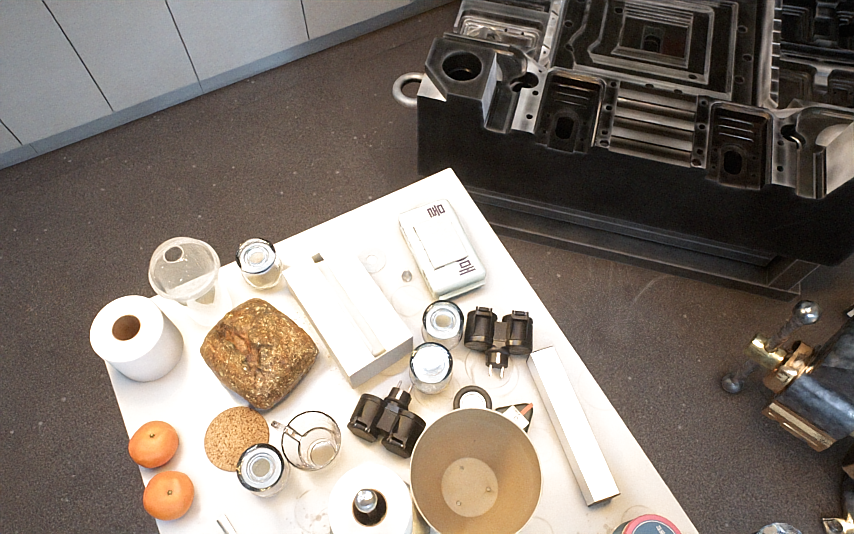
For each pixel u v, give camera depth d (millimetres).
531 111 1600
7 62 1794
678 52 1897
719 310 1913
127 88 2043
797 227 1618
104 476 1690
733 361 1841
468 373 1054
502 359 1021
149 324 985
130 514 1647
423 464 935
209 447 993
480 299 1115
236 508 958
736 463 1711
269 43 2169
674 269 1933
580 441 959
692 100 1638
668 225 1751
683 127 1587
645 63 1860
